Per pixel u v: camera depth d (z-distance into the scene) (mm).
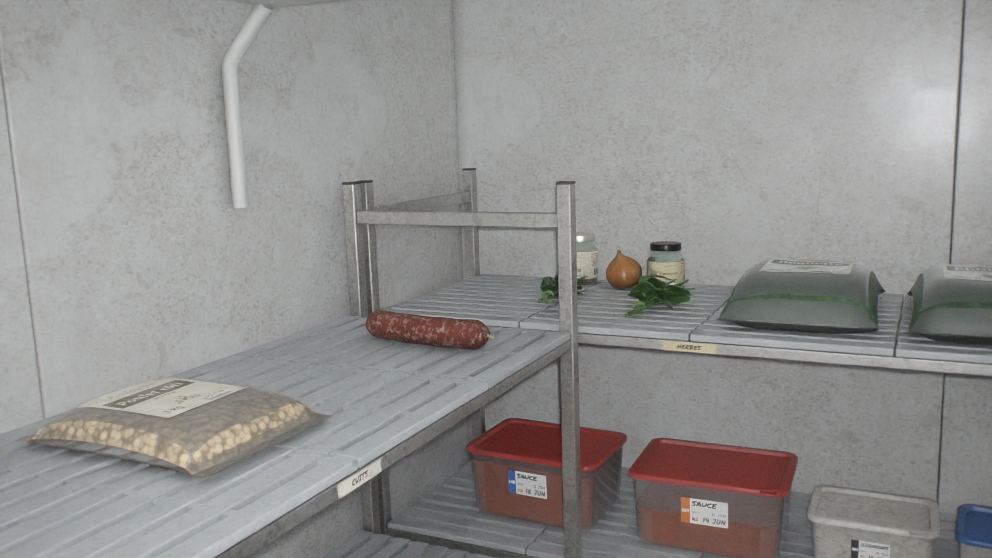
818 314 1370
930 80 1619
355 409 1075
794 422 1829
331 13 1611
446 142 2010
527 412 2100
